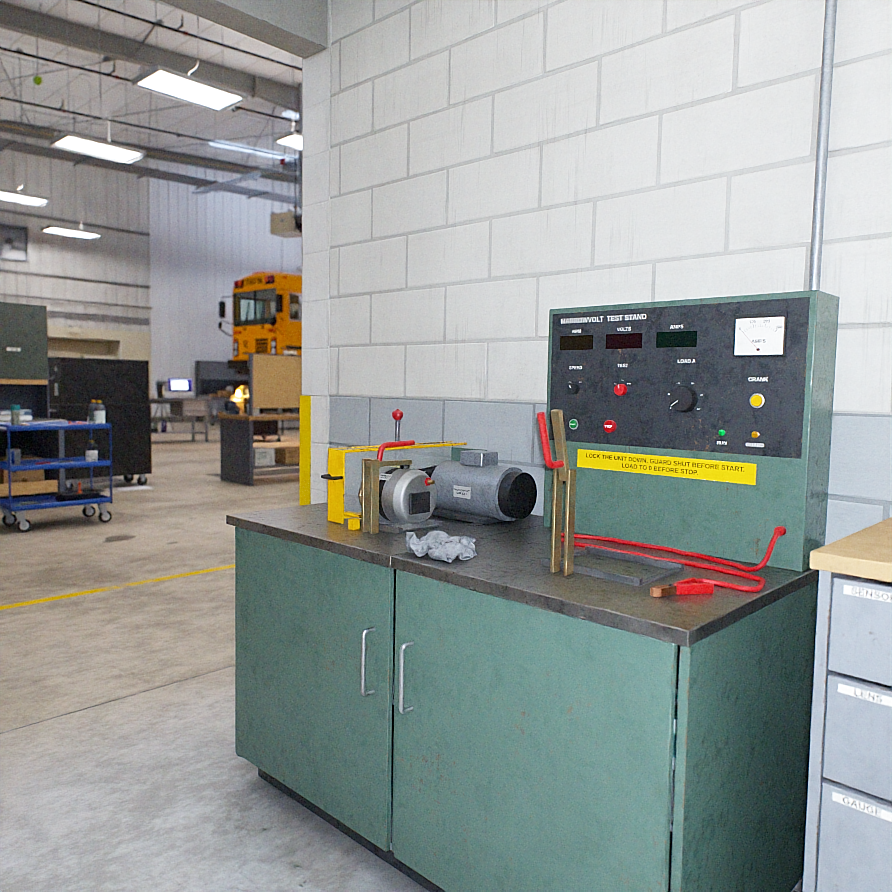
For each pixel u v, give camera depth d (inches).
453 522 89.05
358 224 117.38
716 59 77.33
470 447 103.01
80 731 106.93
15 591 176.61
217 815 86.77
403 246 110.58
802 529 67.31
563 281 91.40
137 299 879.13
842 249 69.89
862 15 68.08
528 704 60.81
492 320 99.40
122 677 126.52
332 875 76.56
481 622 63.97
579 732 57.48
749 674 59.86
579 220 89.49
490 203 98.81
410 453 111.46
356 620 75.68
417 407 109.97
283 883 75.23
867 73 67.92
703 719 54.01
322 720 80.37
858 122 68.56
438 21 103.86
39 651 138.01
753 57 74.80
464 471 90.62
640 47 83.10
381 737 73.72
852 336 69.61
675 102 80.55
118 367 345.19
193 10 109.43
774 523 68.98
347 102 117.96
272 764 87.50
